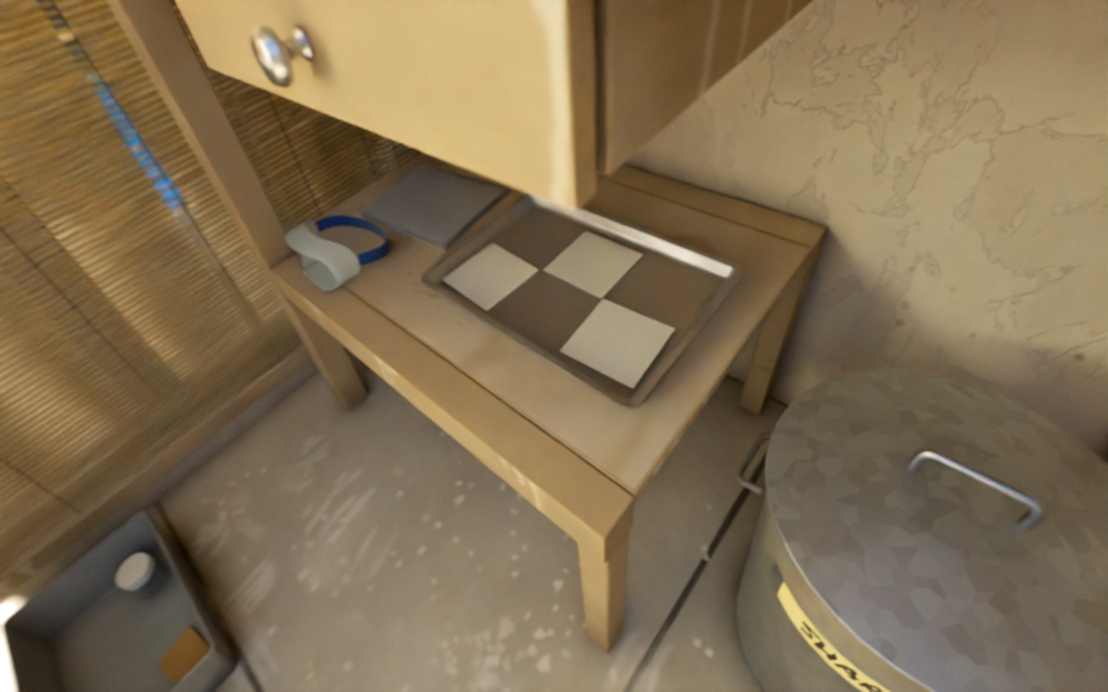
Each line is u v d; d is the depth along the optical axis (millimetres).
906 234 726
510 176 266
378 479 1087
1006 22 544
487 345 727
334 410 1231
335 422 1206
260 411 1242
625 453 584
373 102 319
